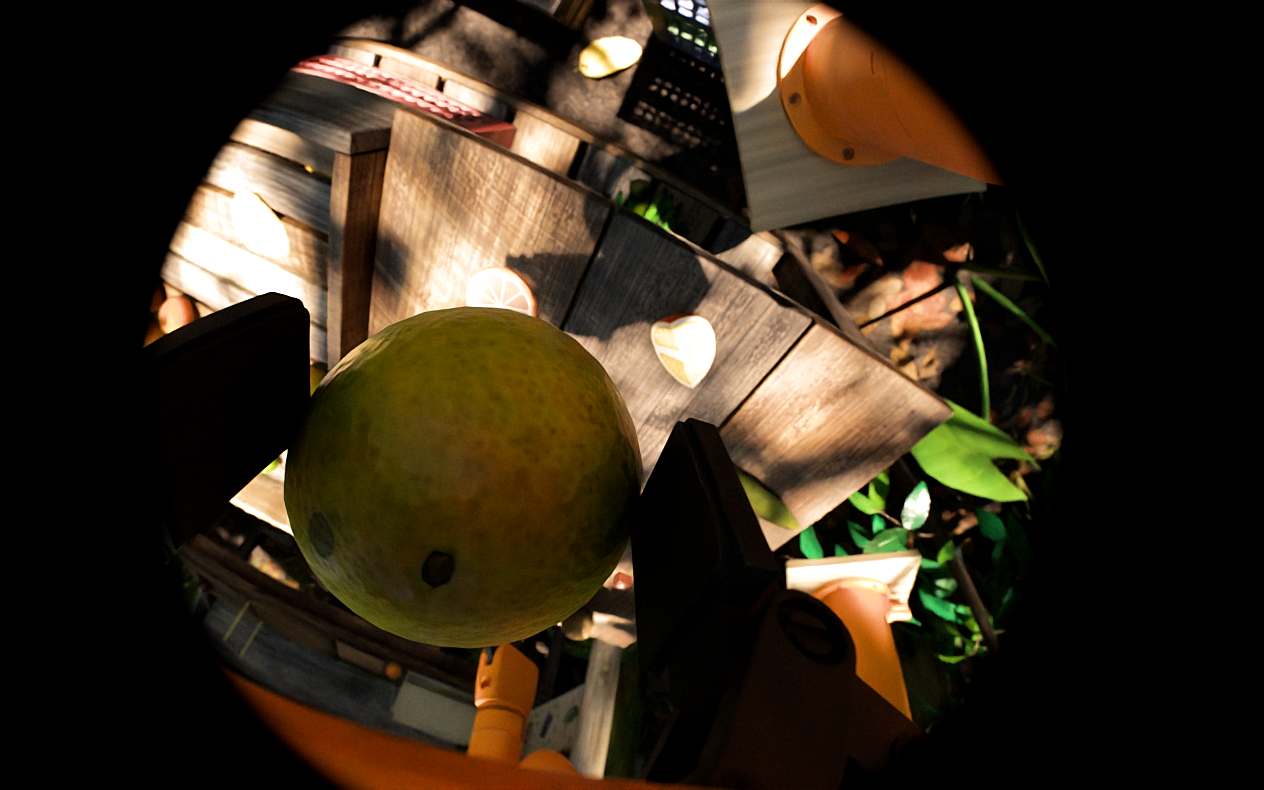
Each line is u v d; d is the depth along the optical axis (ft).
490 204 1.180
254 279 1.589
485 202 1.178
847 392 1.352
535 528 0.216
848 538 4.510
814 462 1.566
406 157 1.125
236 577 4.546
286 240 1.445
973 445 1.931
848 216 3.272
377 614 0.230
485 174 1.127
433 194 1.185
